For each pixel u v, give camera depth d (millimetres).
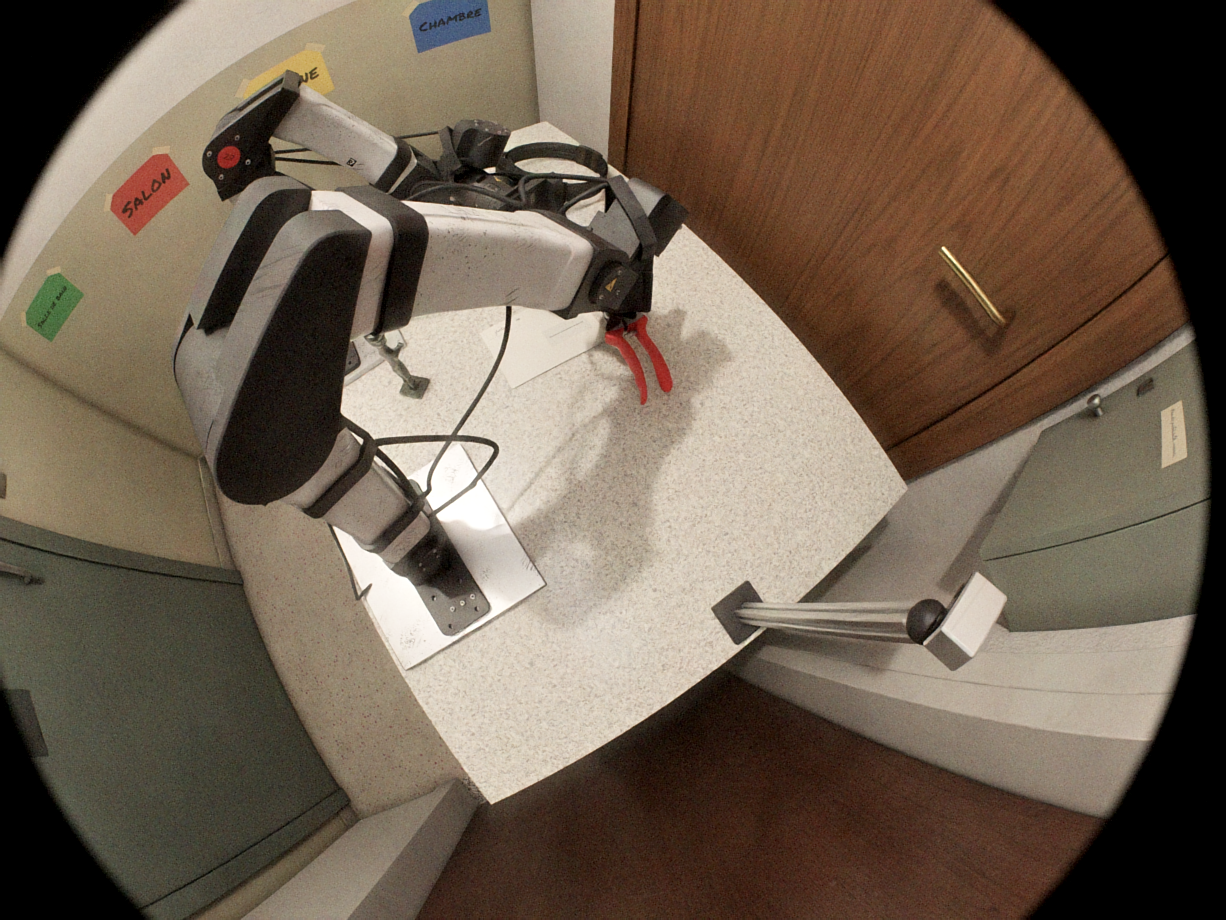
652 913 340
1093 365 229
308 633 1201
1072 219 172
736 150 579
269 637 1189
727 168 629
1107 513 144
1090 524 161
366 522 284
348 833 897
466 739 455
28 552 329
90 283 473
